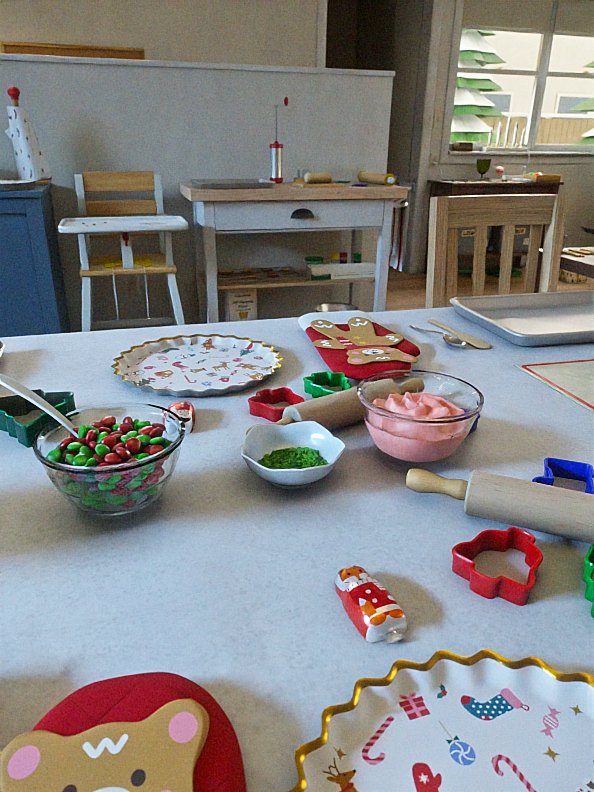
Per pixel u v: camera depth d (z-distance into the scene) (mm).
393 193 2594
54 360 834
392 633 373
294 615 393
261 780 291
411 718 323
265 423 595
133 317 2951
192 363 828
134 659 358
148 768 275
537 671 343
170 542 462
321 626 384
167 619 388
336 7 5790
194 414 659
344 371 770
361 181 2898
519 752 306
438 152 4793
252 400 678
